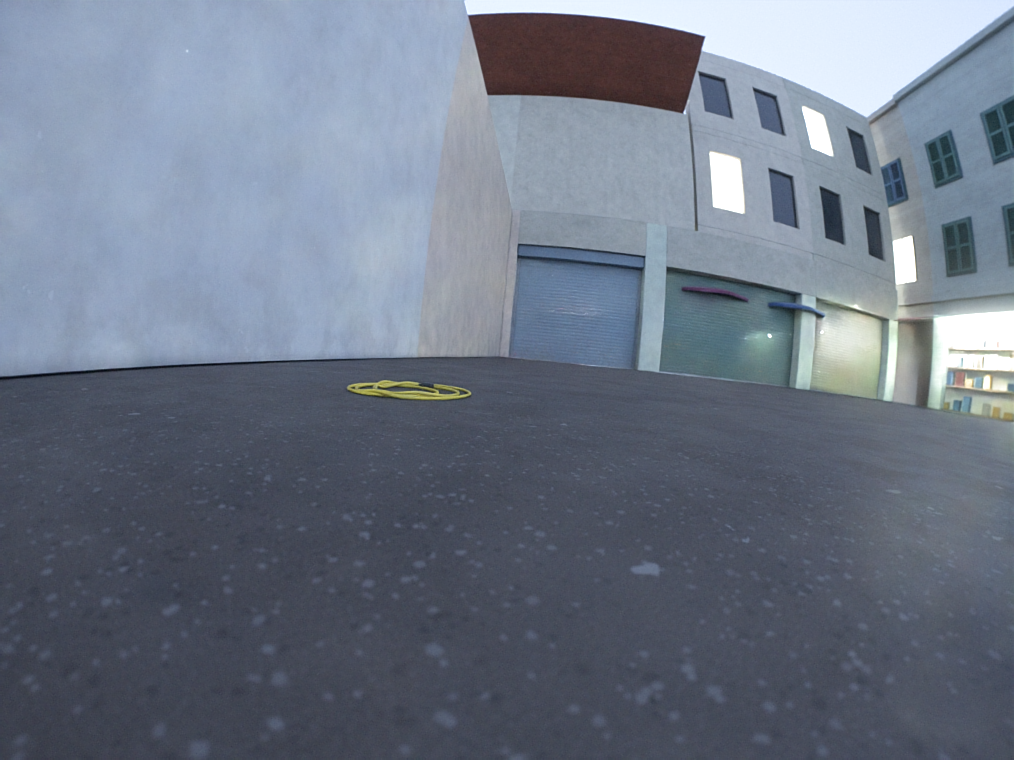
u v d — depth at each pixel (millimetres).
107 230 390
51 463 102
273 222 920
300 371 822
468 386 815
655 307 7115
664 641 85
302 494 166
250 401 383
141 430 202
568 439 360
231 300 815
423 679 69
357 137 1259
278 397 434
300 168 974
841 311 6746
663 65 5649
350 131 1195
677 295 7305
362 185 1405
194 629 61
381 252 1728
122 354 488
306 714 50
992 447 344
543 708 63
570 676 73
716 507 191
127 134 350
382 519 155
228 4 399
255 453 212
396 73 1400
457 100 2460
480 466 251
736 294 6862
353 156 1272
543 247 7339
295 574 102
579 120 6858
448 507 178
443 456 267
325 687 60
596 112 6787
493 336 6429
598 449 326
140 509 105
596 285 7497
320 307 1275
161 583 72
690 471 266
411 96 1645
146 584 68
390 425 351
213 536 108
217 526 116
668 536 156
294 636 74
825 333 6879
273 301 998
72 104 207
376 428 331
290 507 149
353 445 267
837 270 6403
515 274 7474
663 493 216
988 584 51
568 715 60
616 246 7086
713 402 953
